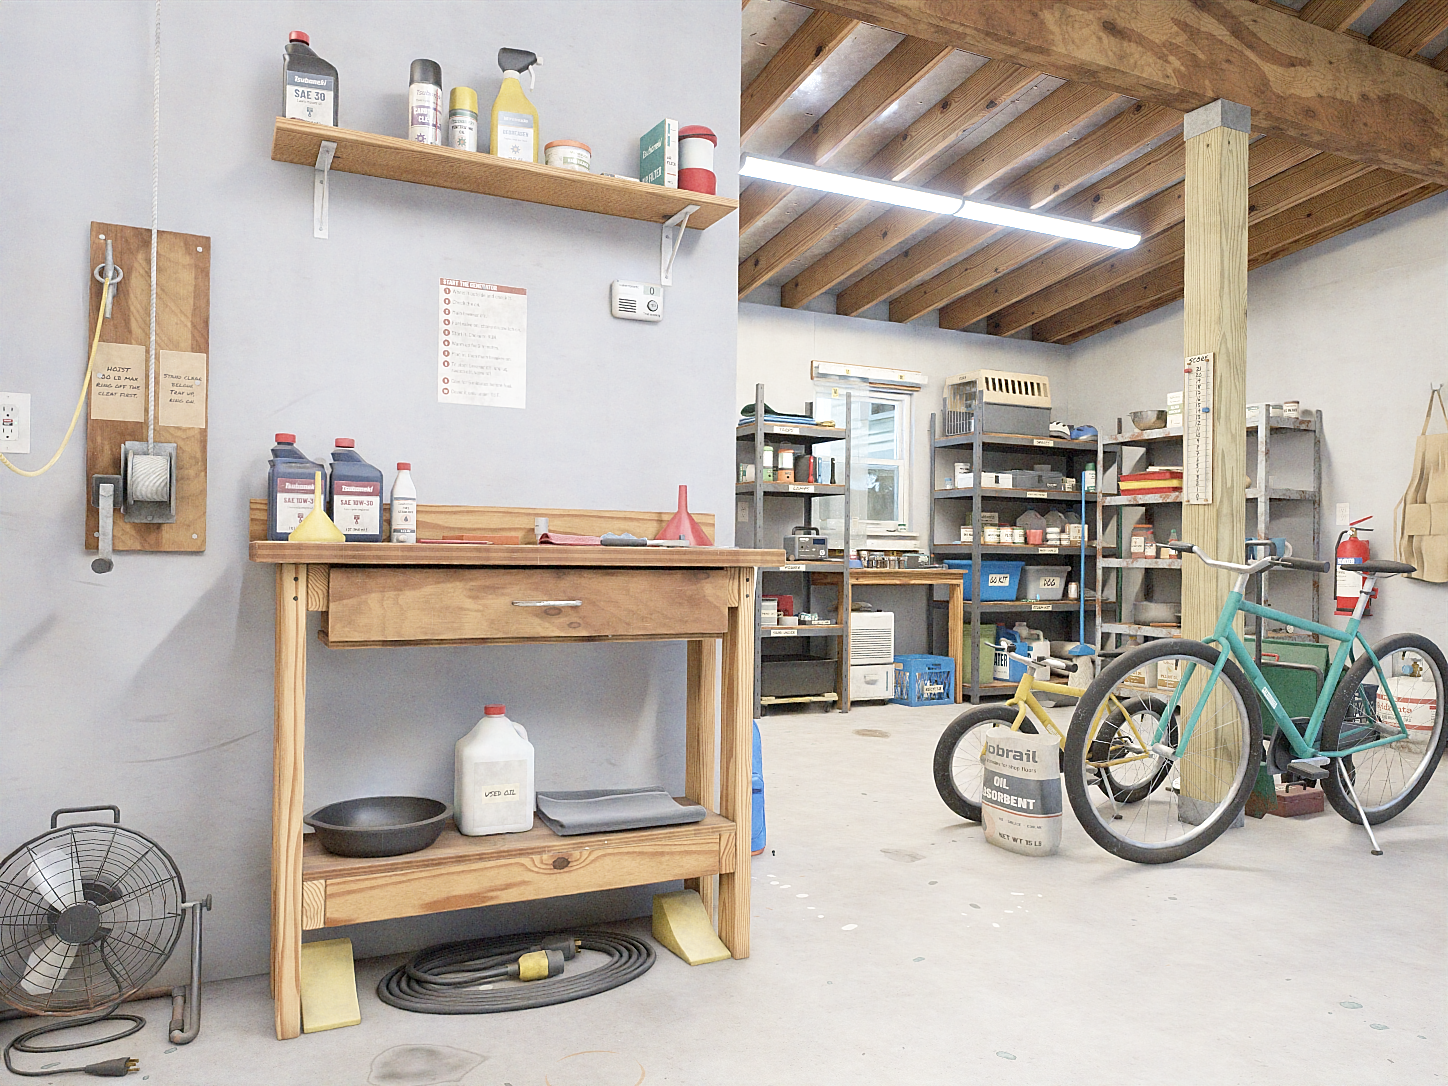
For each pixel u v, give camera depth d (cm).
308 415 222.2
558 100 246.4
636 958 225.7
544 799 233.0
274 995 205.4
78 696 203.7
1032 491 655.6
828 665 592.9
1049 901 270.8
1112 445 685.7
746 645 229.9
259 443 218.0
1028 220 512.8
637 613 216.6
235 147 216.1
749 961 228.1
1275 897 276.4
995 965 227.6
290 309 220.6
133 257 206.2
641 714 255.4
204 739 213.4
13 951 180.1
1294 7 382.7
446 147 215.3
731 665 232.2
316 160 218.8
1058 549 665.0
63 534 202.7
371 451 227.8
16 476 199.3
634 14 254.9
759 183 503.4
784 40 397.2
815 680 589.7
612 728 252.1
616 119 252.8
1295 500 577.5
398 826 197.5
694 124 261.9
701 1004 205.9
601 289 251.1
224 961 214.9
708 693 246.9
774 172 451.6
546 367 245.1
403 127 230.9
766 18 383.3
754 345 626.4
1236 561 349.1
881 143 478.3
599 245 250.9
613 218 252.4
